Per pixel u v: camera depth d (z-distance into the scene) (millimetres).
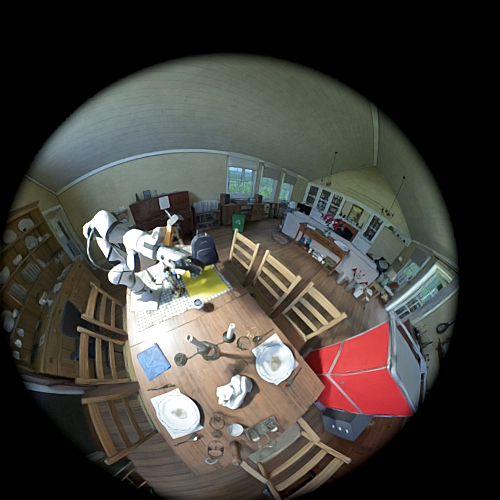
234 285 984
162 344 615
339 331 1339
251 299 896
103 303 728
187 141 1299
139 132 608
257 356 589
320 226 2411
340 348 611
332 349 705
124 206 1754
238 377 494
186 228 2880
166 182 1962
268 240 3107
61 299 563
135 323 678
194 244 926
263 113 714
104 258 2142
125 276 563
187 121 774
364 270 1619
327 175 3075
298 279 818
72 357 332
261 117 825
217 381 502
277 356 595
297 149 1773
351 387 300
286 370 522
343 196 2968
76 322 483
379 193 1475
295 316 1576
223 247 2703
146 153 1175
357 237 3264
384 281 1228
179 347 620
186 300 857
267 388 470
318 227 2424
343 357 496
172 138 1080
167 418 296
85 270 1228
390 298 1383
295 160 2381
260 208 3533
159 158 1432
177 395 403
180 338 660
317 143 1291
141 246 328
